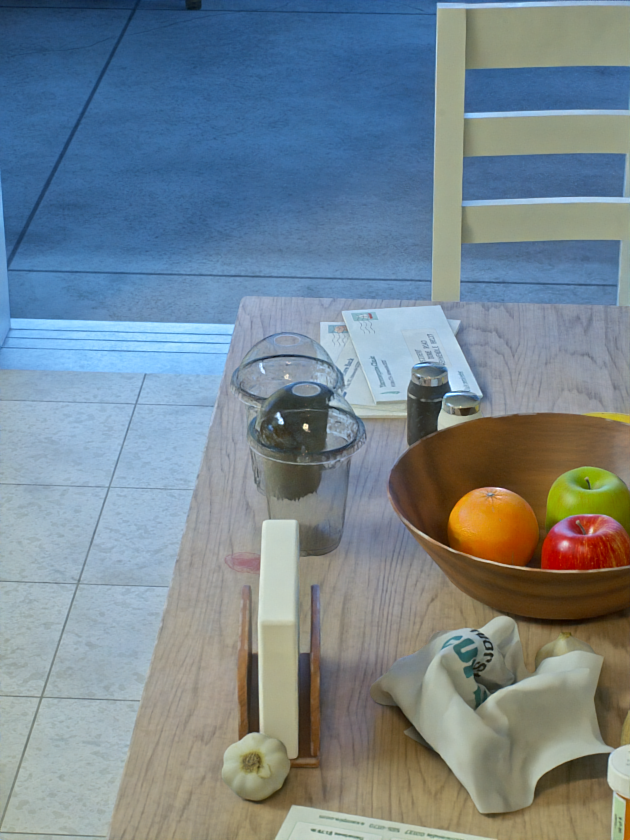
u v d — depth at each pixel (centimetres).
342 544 197.6
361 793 165.0
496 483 199.6
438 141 279.1
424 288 437.8
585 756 169.1
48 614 331.0
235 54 570.7
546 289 437.2
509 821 162.0
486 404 222.1
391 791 165.3
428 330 235.3
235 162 500.7
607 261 449.6
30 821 286.5
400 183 488.8
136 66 562.1
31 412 390.2
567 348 233.8
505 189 485.4
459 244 283.8
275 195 482.5
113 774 295.5
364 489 206.6
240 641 167.6
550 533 185.6
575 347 234.0
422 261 449.9
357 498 205.1
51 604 333.5
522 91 544.1
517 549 188.1
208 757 169.1
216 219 470.3
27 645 323.5
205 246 457.1
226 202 478.9
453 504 196.9
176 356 409.3
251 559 195.2
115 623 328.7
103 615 330.7
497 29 275.3
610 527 184.8
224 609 188.0
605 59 277.8
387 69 559.5
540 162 500.2
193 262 449.7
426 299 433.1
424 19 597.3
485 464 199.5
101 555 346.3
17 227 466.6
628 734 164.5
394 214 472.6
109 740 302.4
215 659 181.1
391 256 452.2
